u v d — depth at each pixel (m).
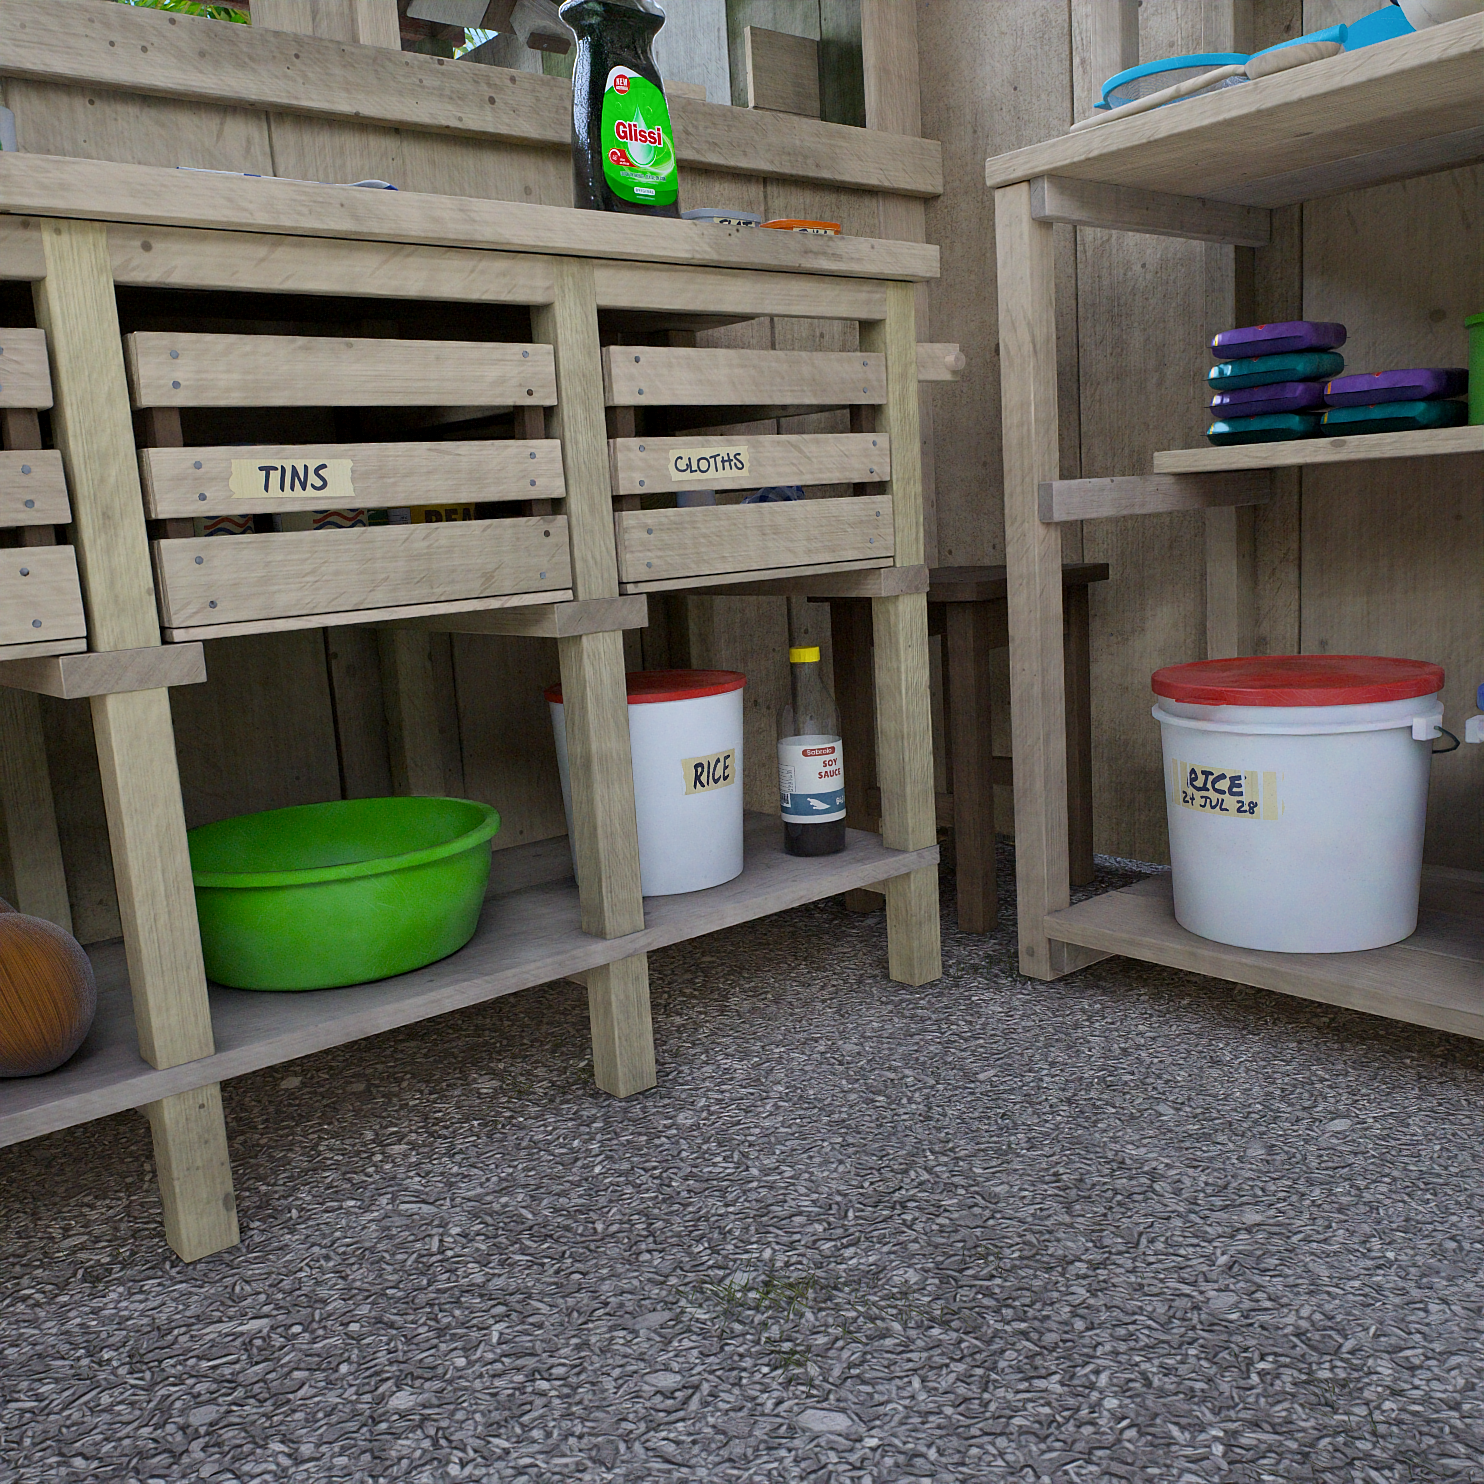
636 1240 1.127
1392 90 1.248
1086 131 1.430
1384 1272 1.015
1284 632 1.854
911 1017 1.574
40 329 1.003
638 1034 1.408
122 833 1.079
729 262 1.373
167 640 1.095
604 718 1.348
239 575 1.109
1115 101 1.498
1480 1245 1.042
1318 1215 1.099
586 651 1.328
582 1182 1.232
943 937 1.852
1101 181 1.543
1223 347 1.646
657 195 1.402
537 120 1.712
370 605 1.182
